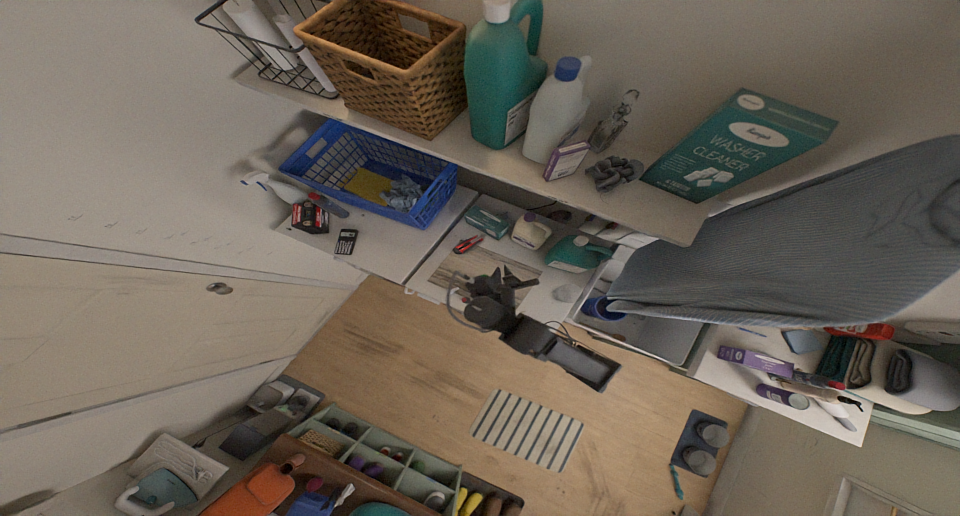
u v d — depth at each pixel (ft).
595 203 1.771
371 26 1.731
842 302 0.977
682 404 5.539
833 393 2.515
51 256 1.868
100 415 2.926
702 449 5.298
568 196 1.785
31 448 2.553
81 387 2.591
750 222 1.734
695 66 1.300
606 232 3.466
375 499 3.825
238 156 2.492
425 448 5.296
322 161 3.299
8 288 1.833
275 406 5.221
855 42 1.015
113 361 2.690
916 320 2.568
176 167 2.167
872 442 3.825
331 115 1.978
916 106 1.118
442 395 5.568
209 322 3.373
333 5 1.492
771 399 2.755
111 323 2.467
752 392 2.906
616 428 5.410
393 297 6.143
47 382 2.335
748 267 1.516
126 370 2.859
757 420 5.214
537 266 3.063
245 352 4.329
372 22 1.702
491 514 4.741
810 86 1.196
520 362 5.758
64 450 2.832
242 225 2.943
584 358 1.280
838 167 1.486
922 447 3.445
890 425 3.466
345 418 5.261
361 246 3.122
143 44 1.667
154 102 1.852
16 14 1.304
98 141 1.754
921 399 2.361
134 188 2.036
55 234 1.846
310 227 2.895
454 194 3.322
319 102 2.000
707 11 1.098
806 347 3.001
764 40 1.112
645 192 1.796
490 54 1.185
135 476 3.509
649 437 5.367
